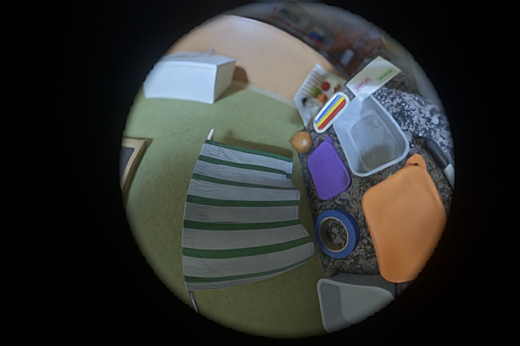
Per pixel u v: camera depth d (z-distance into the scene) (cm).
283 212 20.3
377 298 6.2
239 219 15.5
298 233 17.5
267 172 22.8
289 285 15.5
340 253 15.8
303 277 17.8
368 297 7.7
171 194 13.6
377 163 15.2
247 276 10.0
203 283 6.7
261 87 62.2
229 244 11.5
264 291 12.9
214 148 18.4
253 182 19.8
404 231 6.6
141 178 9.7
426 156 7.4
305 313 11.4
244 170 20.2
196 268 7.2
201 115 26.4
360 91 17.9
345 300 11.0
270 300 11.9
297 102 65.2
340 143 23.4
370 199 11.9
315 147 31.6
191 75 19.0
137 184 8.5
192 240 9.3
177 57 13.2
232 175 18.6
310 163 31.6
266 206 18.8
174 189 14.4
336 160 23.1
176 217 12.4
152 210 9.5
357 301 8.8
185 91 22.6
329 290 13.4
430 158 6.7
